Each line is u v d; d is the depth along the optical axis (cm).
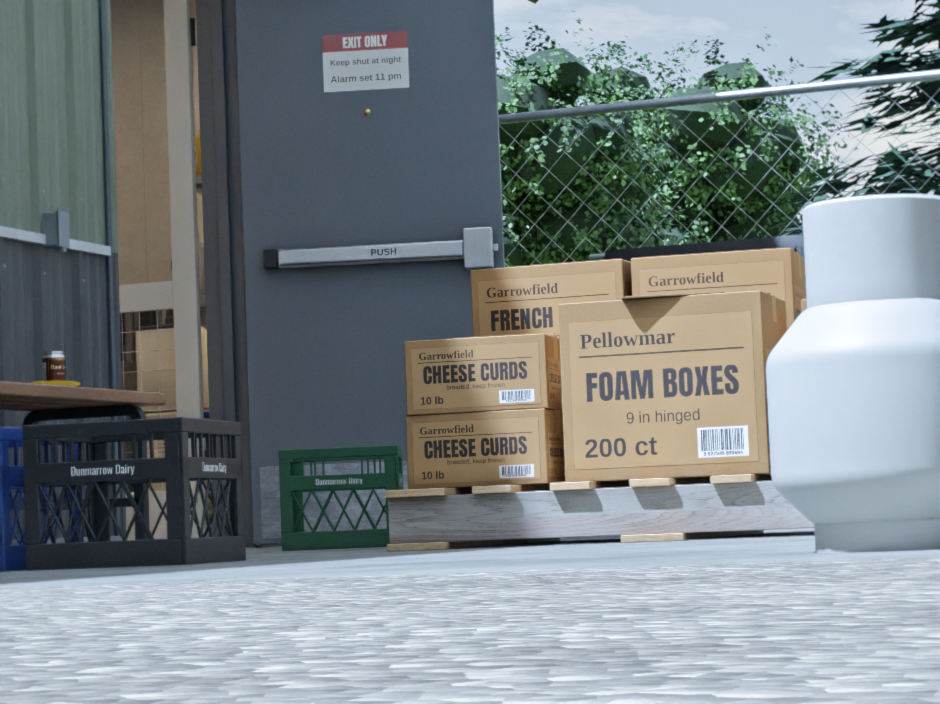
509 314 616.6
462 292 845.1
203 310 893.6
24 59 727.4
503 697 83.0
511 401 552.5
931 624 121.2
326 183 852.4
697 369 535.8
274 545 863.6
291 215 852.9
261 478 847.8
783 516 525.9
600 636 122.5
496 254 844.8
